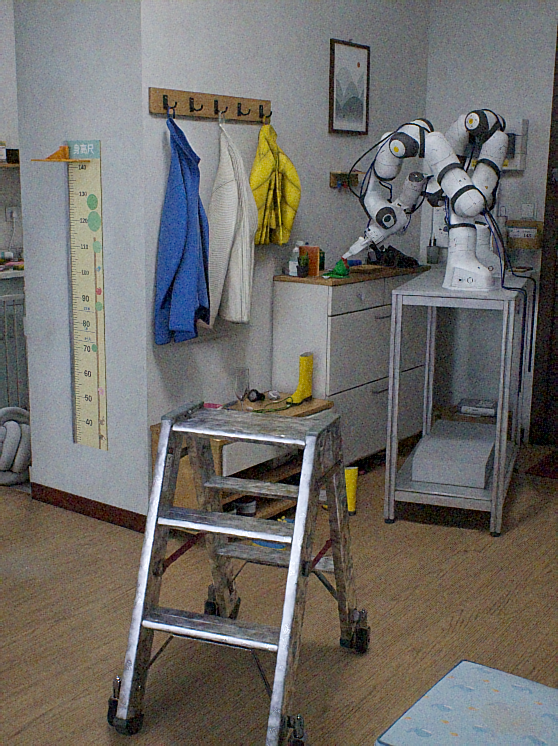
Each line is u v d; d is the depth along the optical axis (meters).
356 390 4.261
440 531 3.786
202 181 3.704
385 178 3.874
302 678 2.671
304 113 4.198
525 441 5.065
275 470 3.880
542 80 4.712
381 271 4.392
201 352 3.834
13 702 2.531
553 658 2.802
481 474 3.834
